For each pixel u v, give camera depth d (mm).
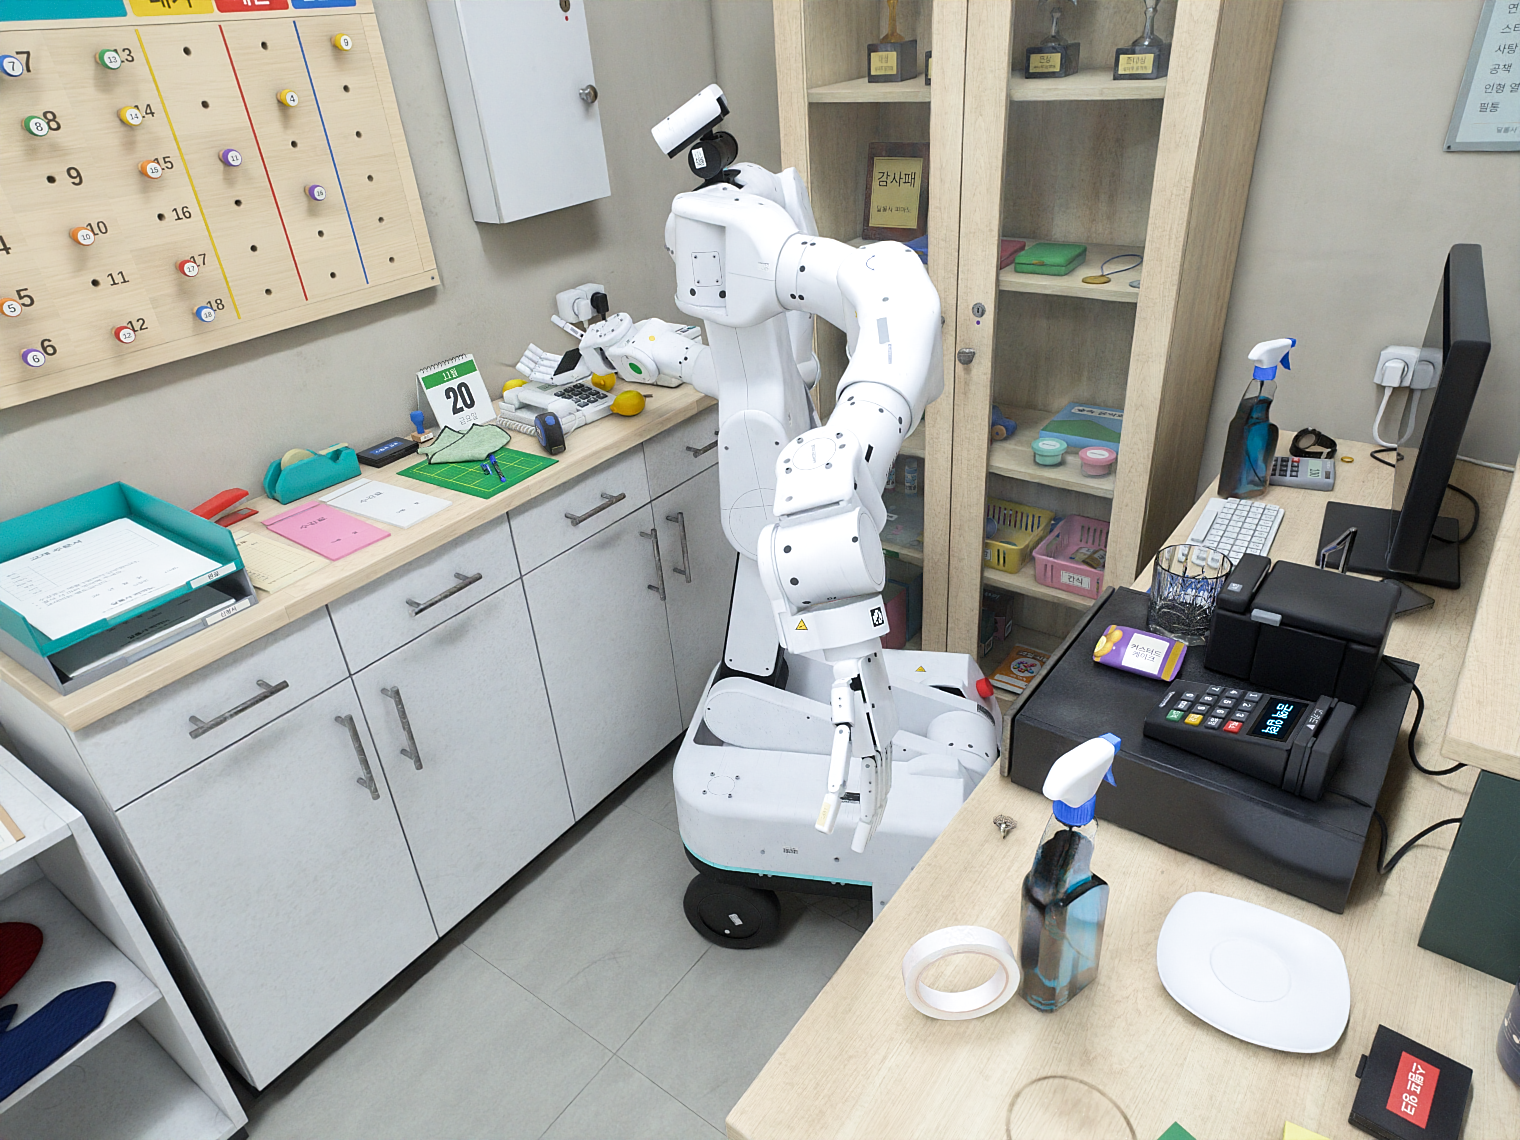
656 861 2104
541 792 1995
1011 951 876
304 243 1698
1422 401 1375
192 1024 1492
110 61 1397
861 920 1937
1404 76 1661
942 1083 854
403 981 1893
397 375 1935
